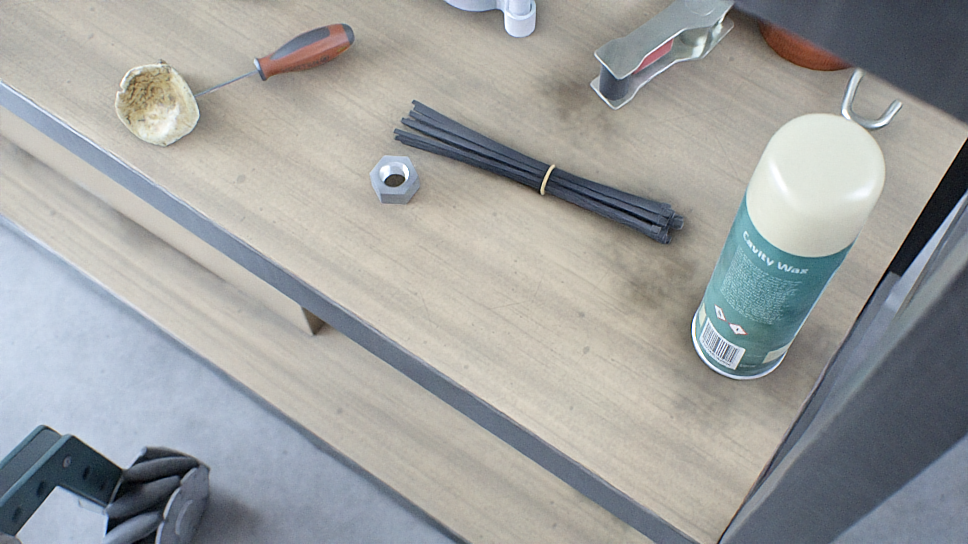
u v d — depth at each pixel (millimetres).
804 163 572
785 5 293
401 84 875
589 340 791
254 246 822
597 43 888
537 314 799
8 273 1587
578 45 887
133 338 1547
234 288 1410
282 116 865
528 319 797
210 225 839
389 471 1317
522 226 826
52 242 1438
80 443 1219
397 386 1358
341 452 1331
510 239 822
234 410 1505
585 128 858
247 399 1511
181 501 1352
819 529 573
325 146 854
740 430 764
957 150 847
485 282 809
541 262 814
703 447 760
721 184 838
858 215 572
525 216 829
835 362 1378
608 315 798
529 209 831
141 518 1315
